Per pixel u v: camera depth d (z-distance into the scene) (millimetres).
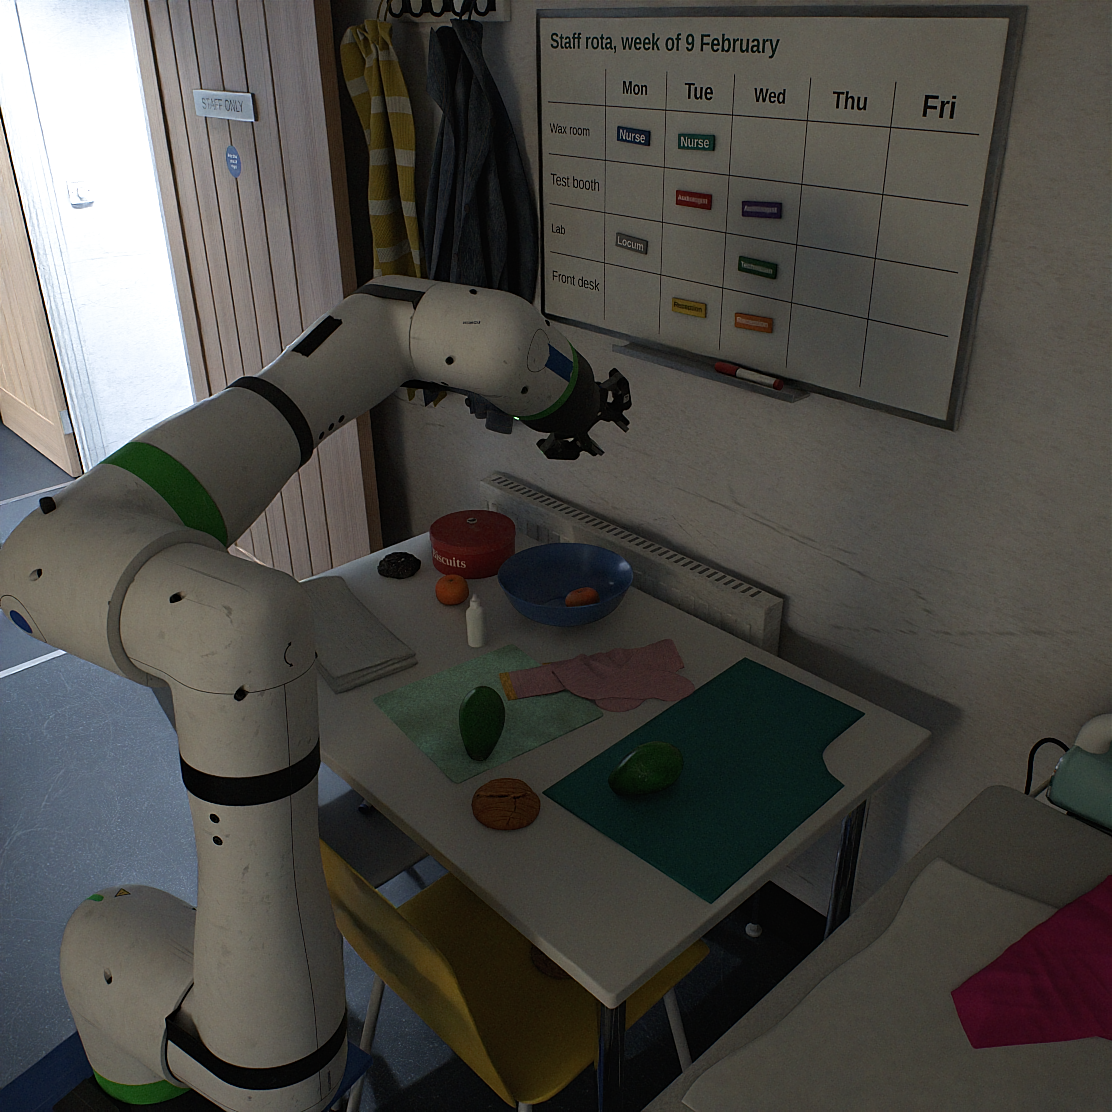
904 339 1523
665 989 1505
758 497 1851
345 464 2591
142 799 2560
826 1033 946
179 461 859
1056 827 1182
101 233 3969
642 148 1766
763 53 1538
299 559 2992
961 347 1463
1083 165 1280
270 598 716
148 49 2656
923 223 1443
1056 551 1472
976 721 1664
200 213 2758
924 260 1460
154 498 835
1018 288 1391
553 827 1411
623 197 1834
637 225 1831
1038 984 983
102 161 3883
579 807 1440
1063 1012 958
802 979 1002
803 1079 906
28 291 3987
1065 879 1111
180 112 2651
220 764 742
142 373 4265
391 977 1445
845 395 1631
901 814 1844
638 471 2058
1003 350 1434
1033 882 1108
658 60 1682
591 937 1241
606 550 1954
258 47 2283
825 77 1478
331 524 2770
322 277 2384
